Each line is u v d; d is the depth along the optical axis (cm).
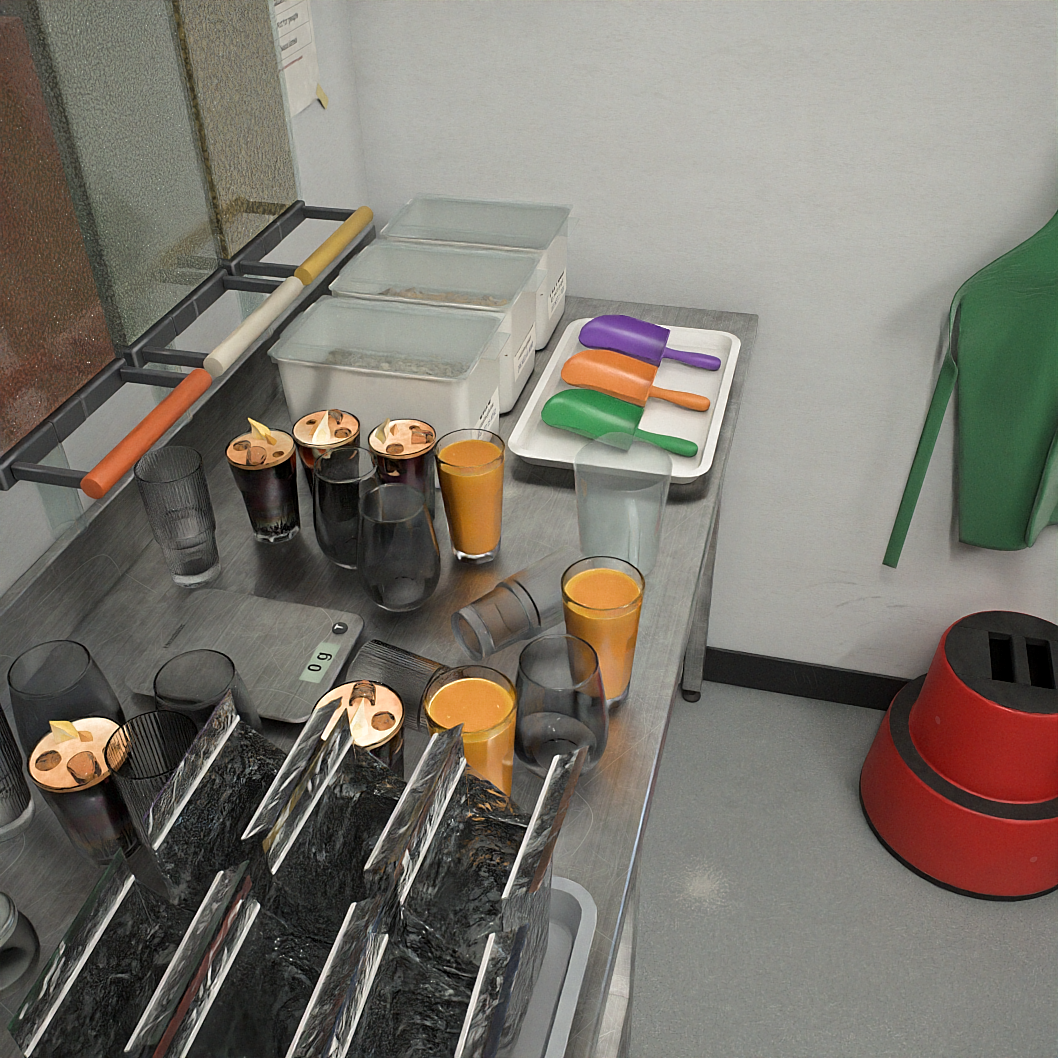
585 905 93.2
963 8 156.0
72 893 99.9
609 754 111.5
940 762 196.5
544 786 77.1
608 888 99.1
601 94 175.9
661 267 190.6
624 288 194.7
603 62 172.9
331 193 182.1
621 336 175.2
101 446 131.2
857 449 201.7
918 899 200.1
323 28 171.1
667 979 188.8
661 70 171.4
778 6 161.9
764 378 198.1
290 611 127.0
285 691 116.9
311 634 123.8
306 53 165.8
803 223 179.8
